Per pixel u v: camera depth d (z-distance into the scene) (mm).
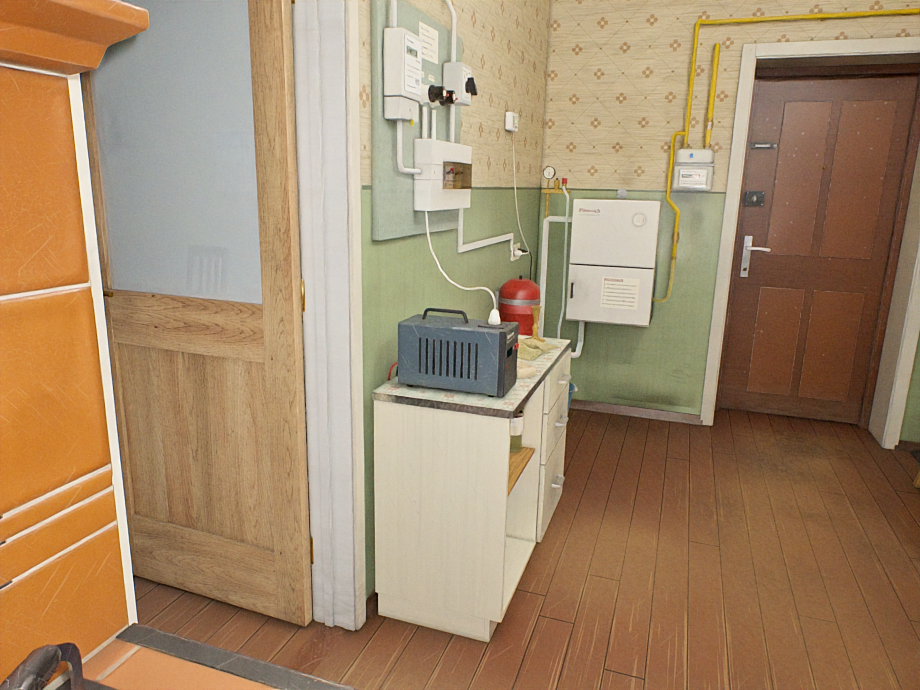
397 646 1978
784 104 3717
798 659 1960
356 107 1709
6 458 685
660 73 3583
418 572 2033
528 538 2401
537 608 2170
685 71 3541
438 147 2090
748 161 3799
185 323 1962
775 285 3934
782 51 3363
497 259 3184
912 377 3493
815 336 3916
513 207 3375
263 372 1911
